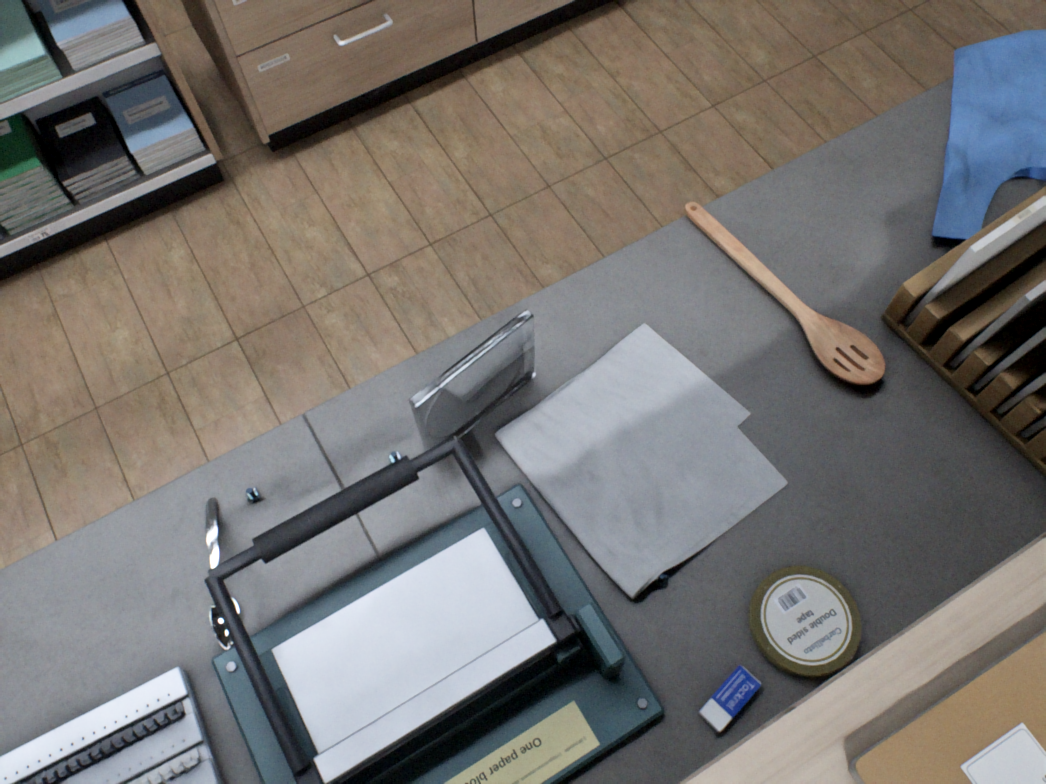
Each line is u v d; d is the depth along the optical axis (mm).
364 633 763
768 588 812
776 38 2389
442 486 877
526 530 840
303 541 756
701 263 989
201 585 838
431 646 756
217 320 2027
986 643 450
